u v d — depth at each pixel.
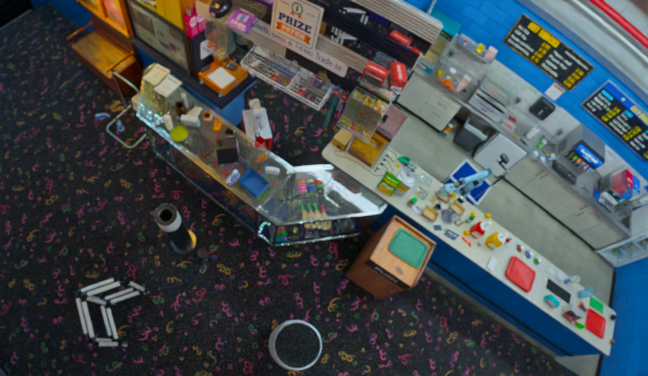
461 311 4.306
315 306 3.951
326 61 2.862
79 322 3.168
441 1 4.557
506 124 4.959
